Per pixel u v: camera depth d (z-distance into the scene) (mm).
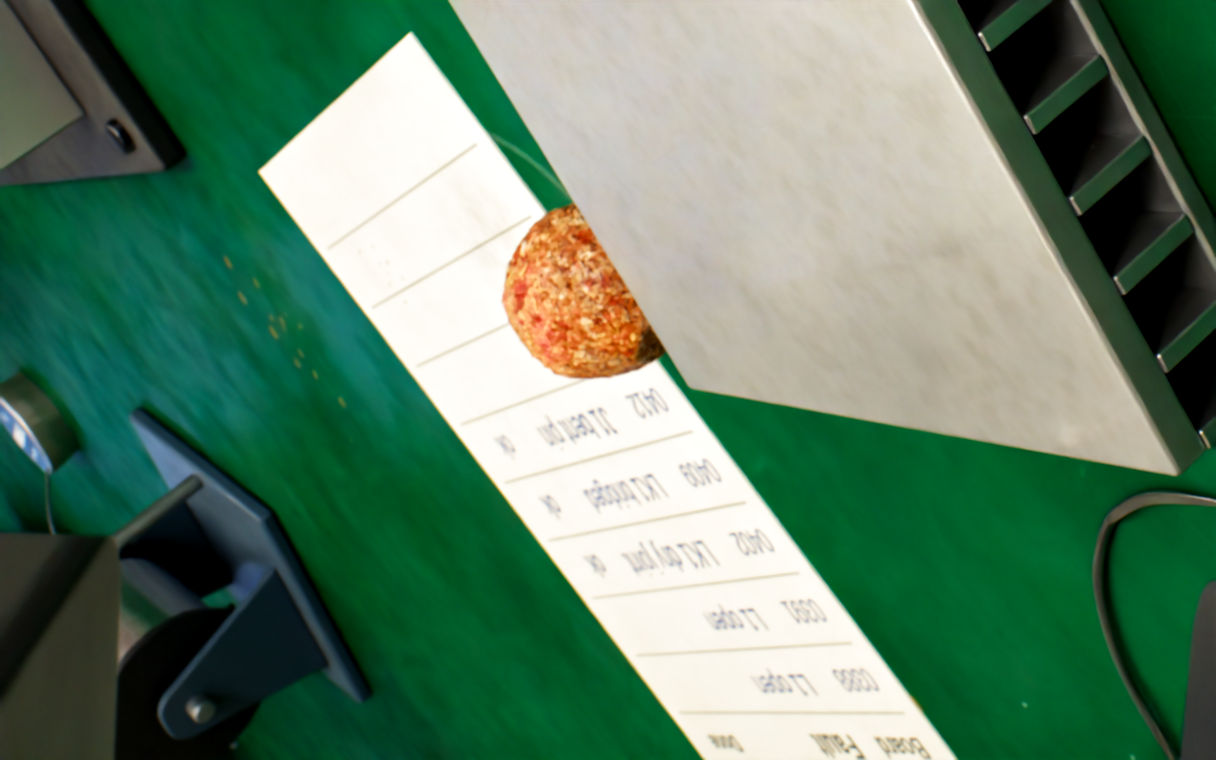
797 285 379
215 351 778
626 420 543
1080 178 323
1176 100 324
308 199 617
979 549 449
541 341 452
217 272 722
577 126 405
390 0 503
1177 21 314
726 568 551
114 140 673
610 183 408
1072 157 331
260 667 877
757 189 370
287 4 548
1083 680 449
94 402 967
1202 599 130
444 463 666
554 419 577
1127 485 395
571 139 410
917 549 470
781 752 598
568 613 663
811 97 341
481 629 738
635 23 367
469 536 689
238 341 750
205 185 678
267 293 696
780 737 592
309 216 624
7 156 679
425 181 548
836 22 324
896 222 344
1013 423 353
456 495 675
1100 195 322
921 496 454
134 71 665
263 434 796
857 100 332
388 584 790
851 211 352
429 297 592
